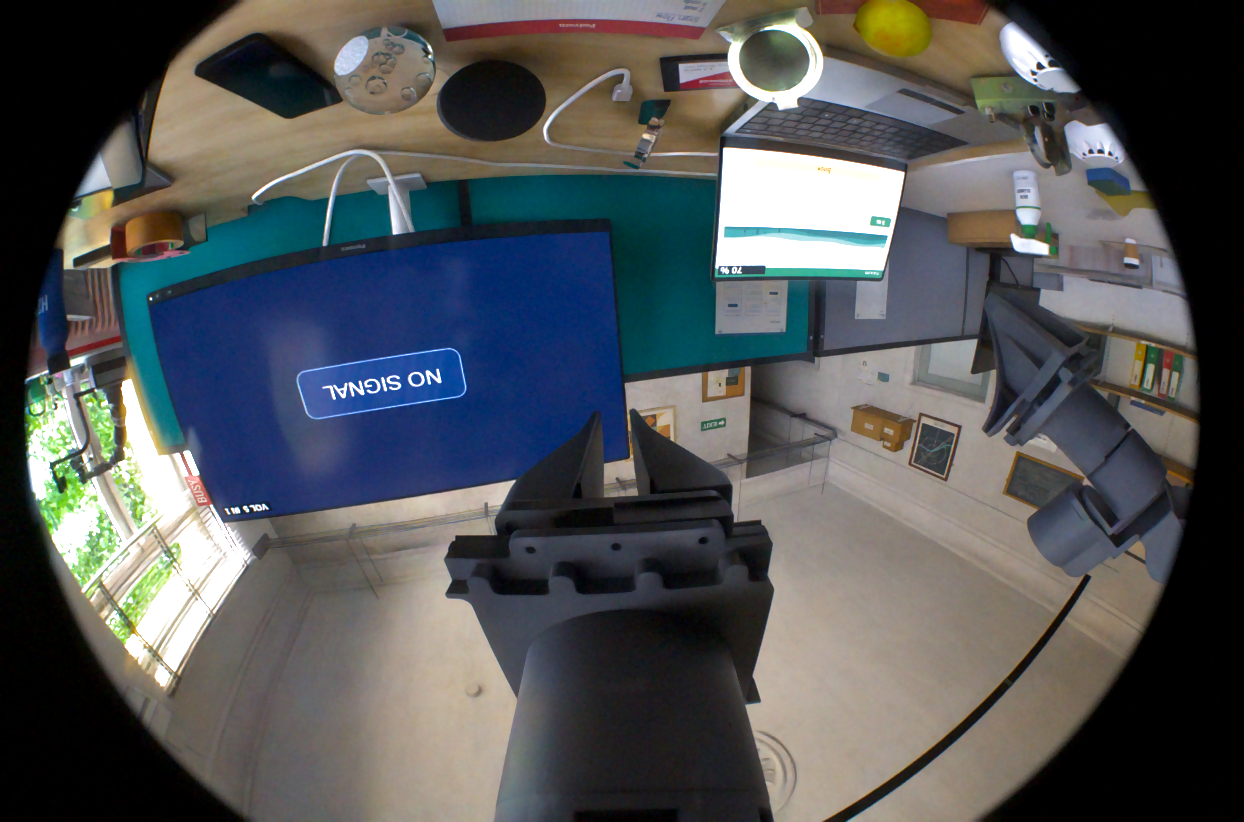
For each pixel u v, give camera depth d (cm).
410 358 43.4
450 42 22.1
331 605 286.7
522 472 52.2
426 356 43.9
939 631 211.7
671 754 5.1
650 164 62.8
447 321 43.4
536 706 6.7
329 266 37.2
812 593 279.8
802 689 197.1
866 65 23.8
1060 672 131.0
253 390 38.1
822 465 464.7
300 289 36.9
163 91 11.7
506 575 9.0
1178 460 98.8
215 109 18.8
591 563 8.8
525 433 50.6
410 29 19.0
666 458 12.1
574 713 6.1
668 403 370.9
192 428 36.3
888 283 100.5
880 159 48.7
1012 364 22.1
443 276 41.7
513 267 43.7
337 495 45.3
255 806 88.7
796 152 48.0
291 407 40.3
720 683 7.1
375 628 265.5
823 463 464.6
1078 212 53.9
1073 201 48.0
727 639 9.1
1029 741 97.7
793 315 93.2
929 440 325.8
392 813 119.5
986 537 268.0
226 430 38.1
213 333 34.4
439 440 47.4
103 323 116.4
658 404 368.0
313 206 55.8
